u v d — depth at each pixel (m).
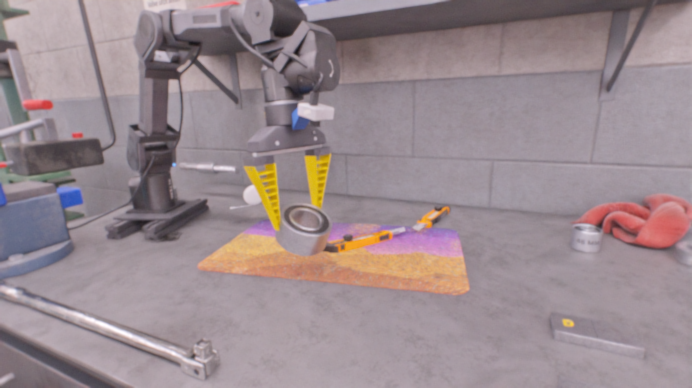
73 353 0.379
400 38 0.851
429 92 0.856
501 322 0.410
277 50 0.467
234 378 0.337
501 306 0.441
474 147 0.845
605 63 0.695
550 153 0.780
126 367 0.356
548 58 0.736
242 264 0.577
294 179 1.097
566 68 0.727
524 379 0.326
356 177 1.002
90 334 0.410
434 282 0.502
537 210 0.822
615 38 0.678
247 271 0.552
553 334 0.384
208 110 1.173
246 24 0.462
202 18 0.524
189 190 1.110
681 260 0.540
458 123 0.846
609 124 0.721
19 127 0.919
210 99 1.157
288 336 0.396
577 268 0.533
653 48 0.662
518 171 0.817
